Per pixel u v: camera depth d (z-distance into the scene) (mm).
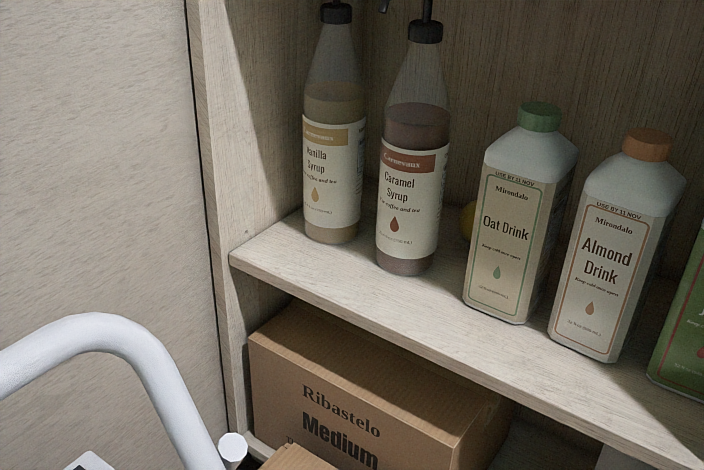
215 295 831
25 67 527
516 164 605
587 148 765
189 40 662
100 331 379
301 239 823
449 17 795
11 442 643
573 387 616
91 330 375
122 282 697
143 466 833
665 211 548
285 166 834
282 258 786
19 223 570
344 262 783
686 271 560
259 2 695
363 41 882
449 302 722
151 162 674
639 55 687
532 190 607
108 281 680
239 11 675
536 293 684
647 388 618
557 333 662
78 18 552
